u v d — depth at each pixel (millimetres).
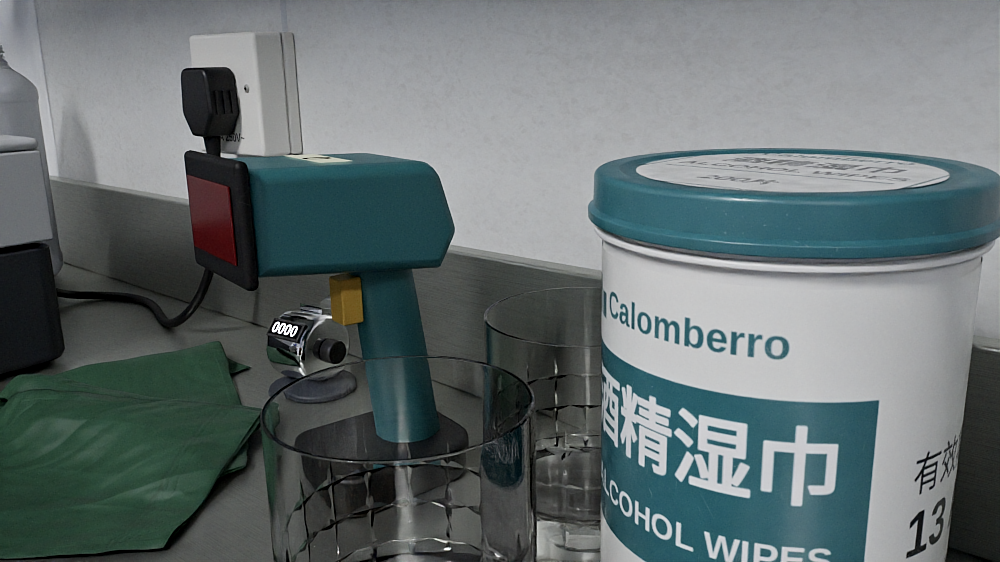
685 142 425
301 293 637
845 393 209
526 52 480
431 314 546
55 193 901
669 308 222
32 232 576
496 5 487
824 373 208
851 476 215
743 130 404
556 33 464
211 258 372
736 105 404
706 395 220
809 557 221
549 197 489
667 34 420
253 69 597
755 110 398
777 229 200
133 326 693
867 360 208
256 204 341
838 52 369
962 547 356
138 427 457
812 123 382
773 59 388
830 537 219
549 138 481
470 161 525
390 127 566
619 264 238
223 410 486
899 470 218
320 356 528
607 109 452
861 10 359
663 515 237
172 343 649
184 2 701
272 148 614
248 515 400
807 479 215
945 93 344
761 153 288
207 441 450
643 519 244
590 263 479
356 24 568
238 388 556
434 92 533
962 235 203
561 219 487
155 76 756
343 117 596
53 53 883
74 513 401
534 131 487
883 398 211
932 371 214
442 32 519
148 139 786
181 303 757
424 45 531
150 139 784
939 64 344
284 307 656
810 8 373
